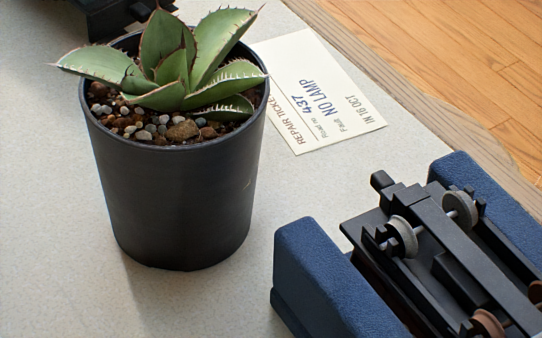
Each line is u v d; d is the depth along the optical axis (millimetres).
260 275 567
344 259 502
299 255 504
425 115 655
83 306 551
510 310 457
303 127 644
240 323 545
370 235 496
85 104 514
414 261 499
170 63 510
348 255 559
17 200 600
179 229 539
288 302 529
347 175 619
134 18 687
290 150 632
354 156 630
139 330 541
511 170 624
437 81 1882
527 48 1950
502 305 459
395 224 487
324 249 506
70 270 567
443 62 1919
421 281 491
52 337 537
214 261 568
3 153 626
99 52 514
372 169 622
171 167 504
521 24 1998
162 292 558
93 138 520
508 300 461
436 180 547
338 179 616
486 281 468
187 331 541
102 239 582
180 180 511
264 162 625
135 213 537
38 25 708
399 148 635
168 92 502
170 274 566
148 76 521
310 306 507
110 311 549
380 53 1932
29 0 726
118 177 523
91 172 616
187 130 512
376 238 492
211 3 728
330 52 695
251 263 572
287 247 508
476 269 472
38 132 638
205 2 729
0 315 546
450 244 482
